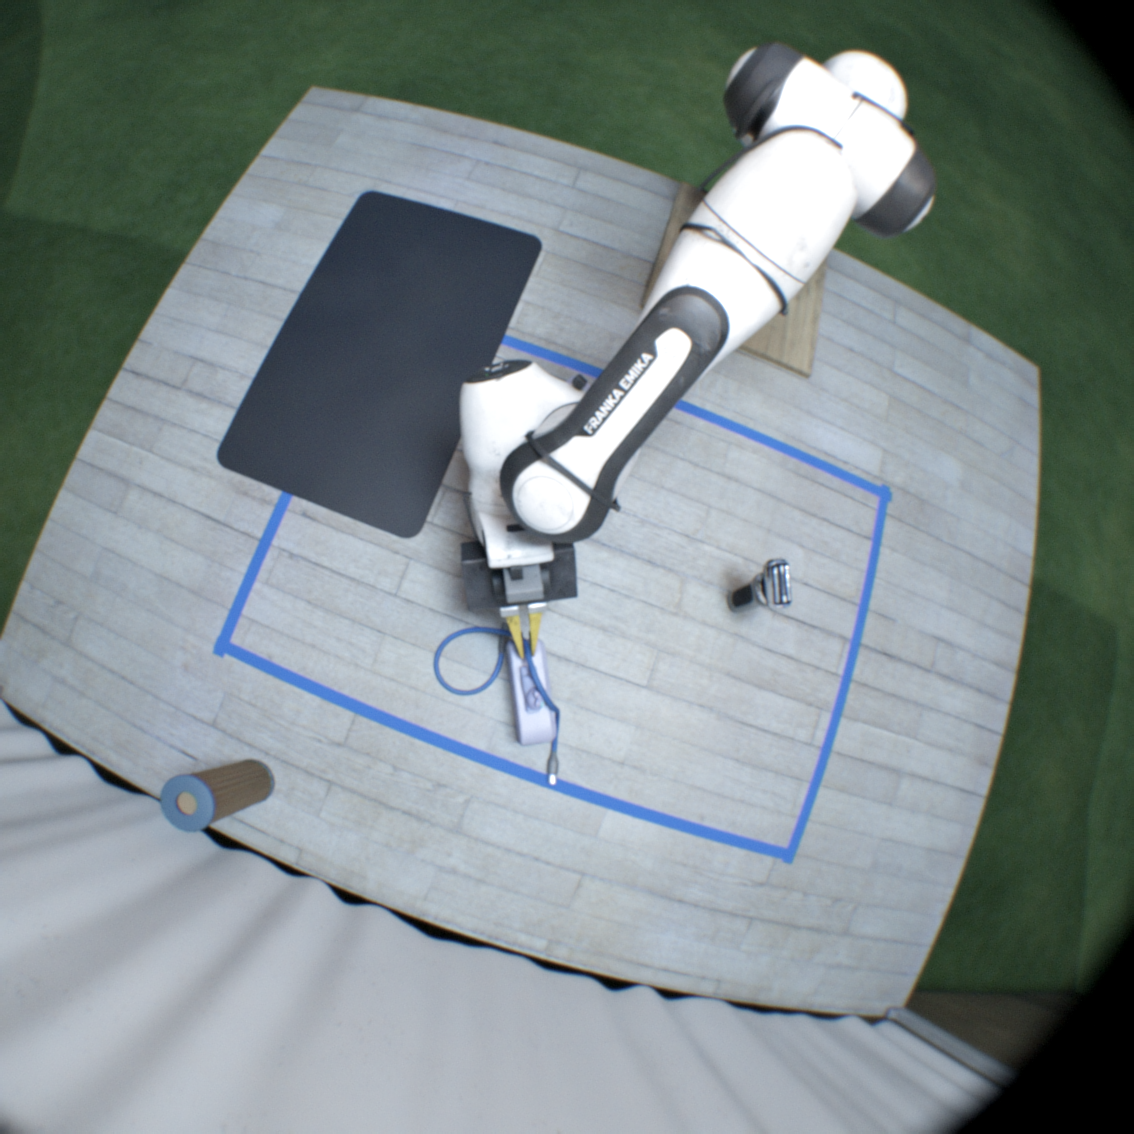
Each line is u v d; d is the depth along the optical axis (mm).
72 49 2455
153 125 2252
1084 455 1922
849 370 1053
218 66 2338
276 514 987
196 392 1037
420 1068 466
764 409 1032
